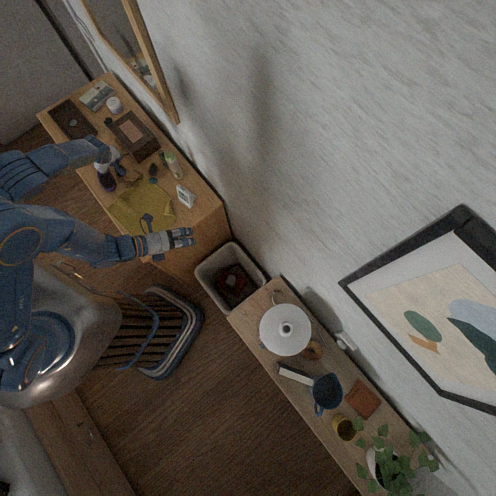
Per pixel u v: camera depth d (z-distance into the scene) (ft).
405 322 1.853
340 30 0.946
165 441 6.034
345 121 1.195
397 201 1.250
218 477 5.845
